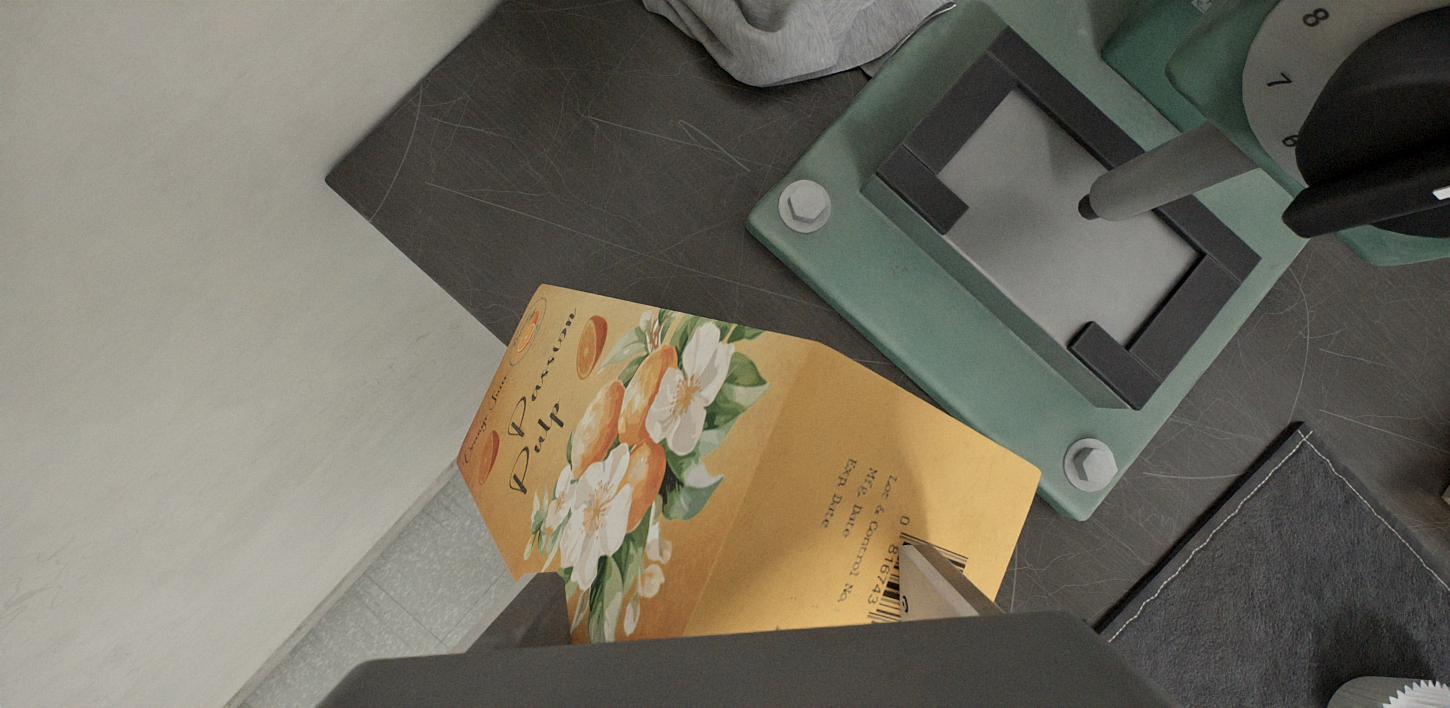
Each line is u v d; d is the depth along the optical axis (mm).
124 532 435
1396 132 131
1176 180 230
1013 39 307
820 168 330
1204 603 348
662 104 349
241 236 323
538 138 342
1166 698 68
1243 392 362
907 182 298
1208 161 215
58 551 391
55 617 443
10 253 235
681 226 345
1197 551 349
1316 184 151
